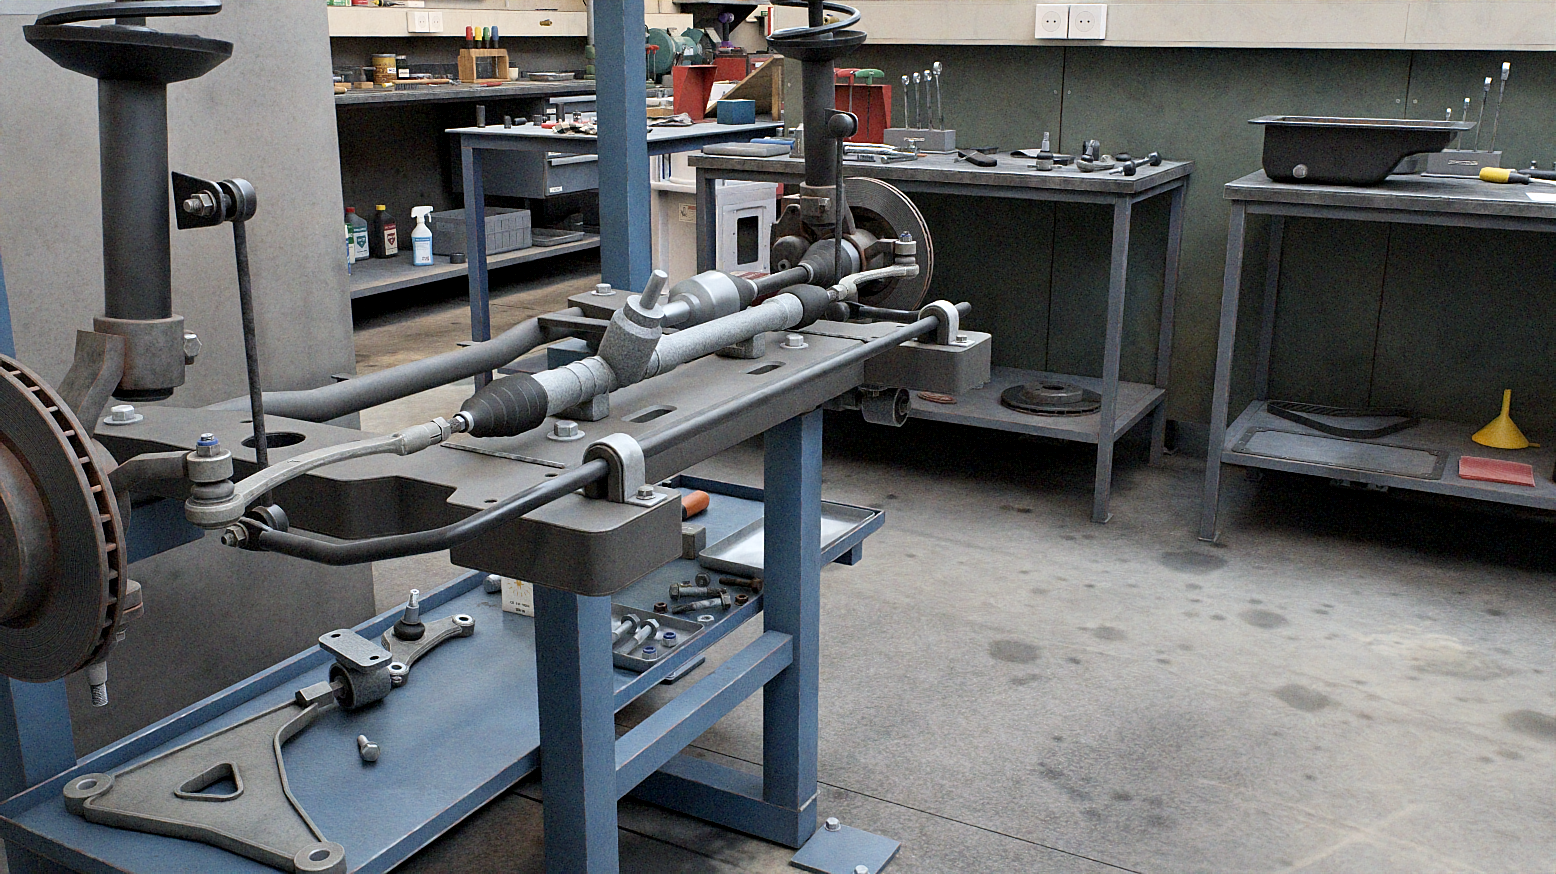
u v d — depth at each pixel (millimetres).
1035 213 3870
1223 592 2962
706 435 1552
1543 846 2043
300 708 1611
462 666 1775
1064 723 2397
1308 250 3548
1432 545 3241
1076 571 3073
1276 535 3300
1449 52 3291
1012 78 3811
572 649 1459
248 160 2294
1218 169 3607
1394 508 3492
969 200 3954
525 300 6095
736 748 2308
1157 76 3625
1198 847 2035
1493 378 3412
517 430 1372
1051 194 3240
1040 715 2425
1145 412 3578
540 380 1403
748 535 2226
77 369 1114
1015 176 3256
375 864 1330
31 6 1955
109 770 1522
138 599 1131
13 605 1030
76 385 1105
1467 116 3304
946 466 3808
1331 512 3460
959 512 3445
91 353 1111
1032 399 3542
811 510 1891
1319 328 3580
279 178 2355
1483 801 2161
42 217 1996
